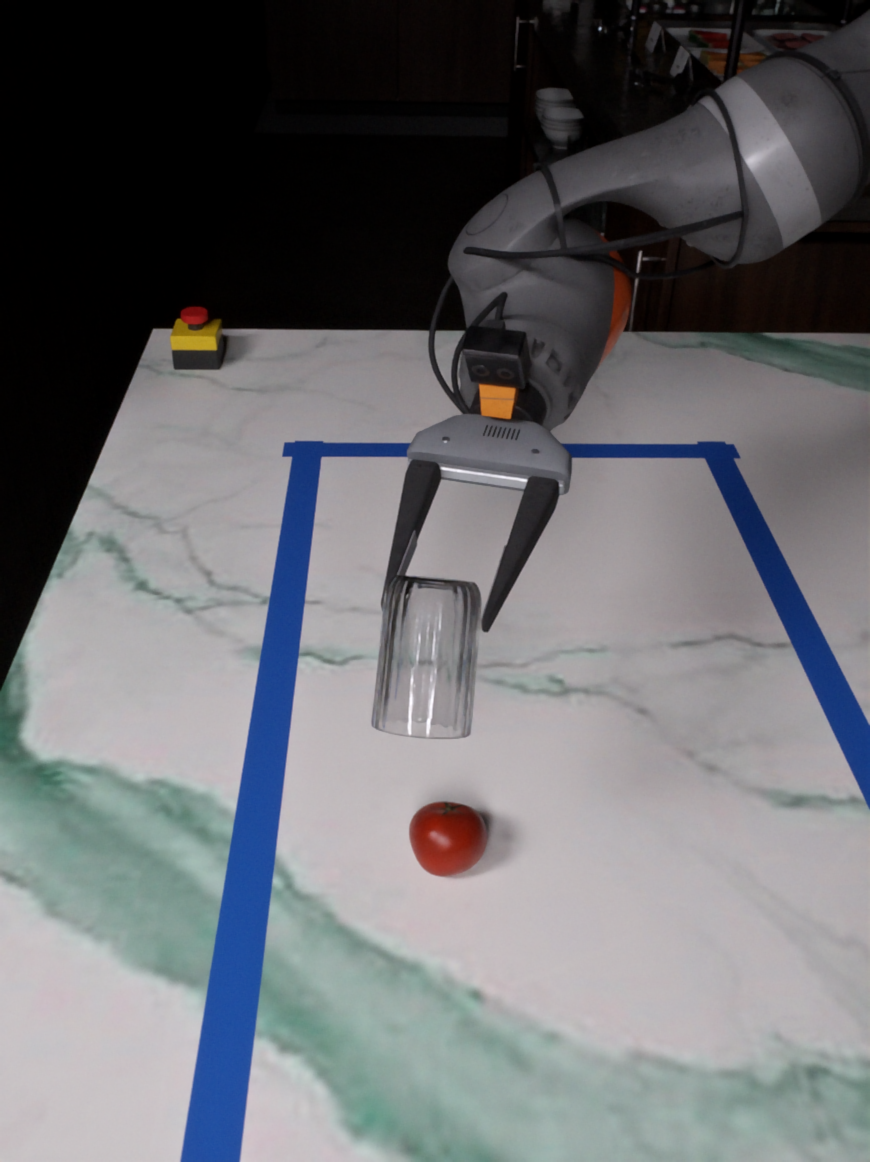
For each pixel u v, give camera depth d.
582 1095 0.773
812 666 1.154
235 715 1.075
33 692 1.096
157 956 0.856
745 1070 0.790
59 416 2.307
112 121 2.749
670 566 1.295
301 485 1.424
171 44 3.492
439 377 0.908
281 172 5.019
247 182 4.886
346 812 0.978
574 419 1.587
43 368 2.201
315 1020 0.815
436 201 4.727
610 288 0.904
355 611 1.213
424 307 3.785
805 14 3.445
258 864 0.929
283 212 4.565
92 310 2.563
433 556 1.301
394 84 5.742
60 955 0.855
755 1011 0.829
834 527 1.371
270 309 3.741
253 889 0.909
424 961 0.857
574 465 1.481
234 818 0.970
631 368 1.729
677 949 0.871
